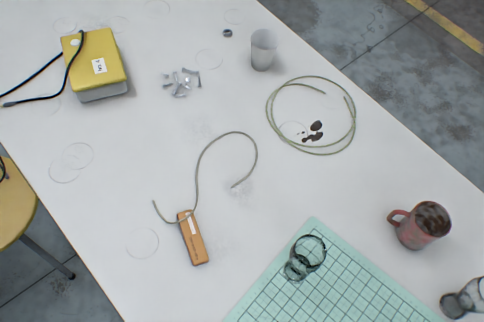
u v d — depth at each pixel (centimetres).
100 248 85.7
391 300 84.4
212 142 99.4
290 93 108.7
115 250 85.7
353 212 93.6
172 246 86.9
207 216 90.7
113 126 100.0
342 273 86.4
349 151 101.3
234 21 119.9
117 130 99.6
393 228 92.4
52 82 105.0
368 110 107.8
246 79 109.9
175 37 115.3
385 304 84.0
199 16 119.9
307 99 108.1
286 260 86.9
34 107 101.0
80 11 117.5
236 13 121.5
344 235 90.8
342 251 88.7
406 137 104.5
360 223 92.4
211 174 95.7
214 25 118.6
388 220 89.4
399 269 88.0
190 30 117.0
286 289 84.0
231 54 113.7
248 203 92.8
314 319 81.6
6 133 97.0
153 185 93.3
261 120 103.9
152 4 120.9
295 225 91.1
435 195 97.1
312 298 83.5
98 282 82.5
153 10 119.7
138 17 118.0
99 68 99.8
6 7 116.2
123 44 112.7
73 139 97.5
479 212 95.8
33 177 92.2
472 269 89.1
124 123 100.7
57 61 108.3
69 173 93.3
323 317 81.9
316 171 98.0
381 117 107.0
